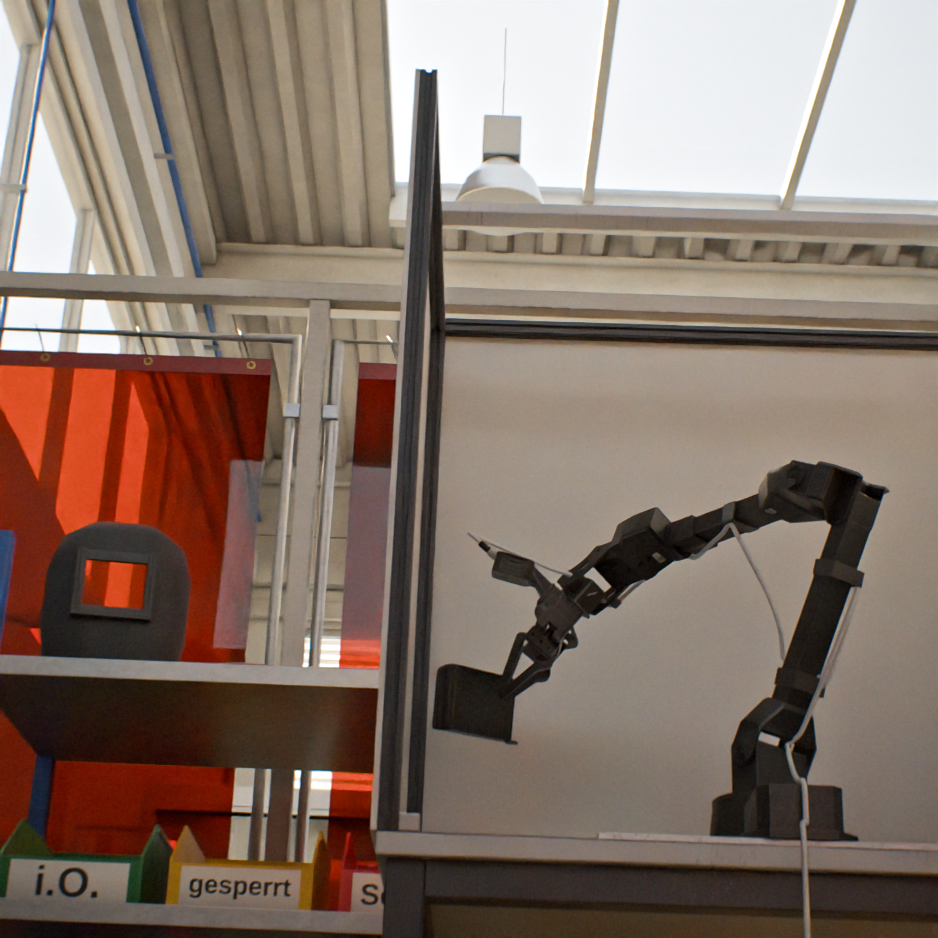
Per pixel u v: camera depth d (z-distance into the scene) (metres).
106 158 7.721
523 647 2.225
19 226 6.167
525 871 1.717
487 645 2.427
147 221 8.627
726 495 2.512
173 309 9.401
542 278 10.539
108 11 7.318
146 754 3.129
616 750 2.368
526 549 2.482
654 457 2.536
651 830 2.326
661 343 2.607
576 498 2.512
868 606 2.445
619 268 10.569
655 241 10.405
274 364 12.021
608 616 2.442
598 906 1.717
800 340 2.585
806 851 1.670
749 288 10.520
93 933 2.673
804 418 2.558
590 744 2.372
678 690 2.400
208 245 10.364
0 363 3.562
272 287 3.612
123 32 8.183
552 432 2.552
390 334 11.661
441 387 2.559
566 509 2.505
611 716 2.386
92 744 3.084
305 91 9.321
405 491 1.869
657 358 2.598
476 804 2.341
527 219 2.358
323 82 9.245
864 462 2.530
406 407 1.902
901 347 2.593
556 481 2.522
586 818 2.332
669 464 2.531
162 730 2.988
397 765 1.749
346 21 8.698
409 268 1.969
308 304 3.622
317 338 3.567
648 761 2.362
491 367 2.594
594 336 2.596
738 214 2.341
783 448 2.539
